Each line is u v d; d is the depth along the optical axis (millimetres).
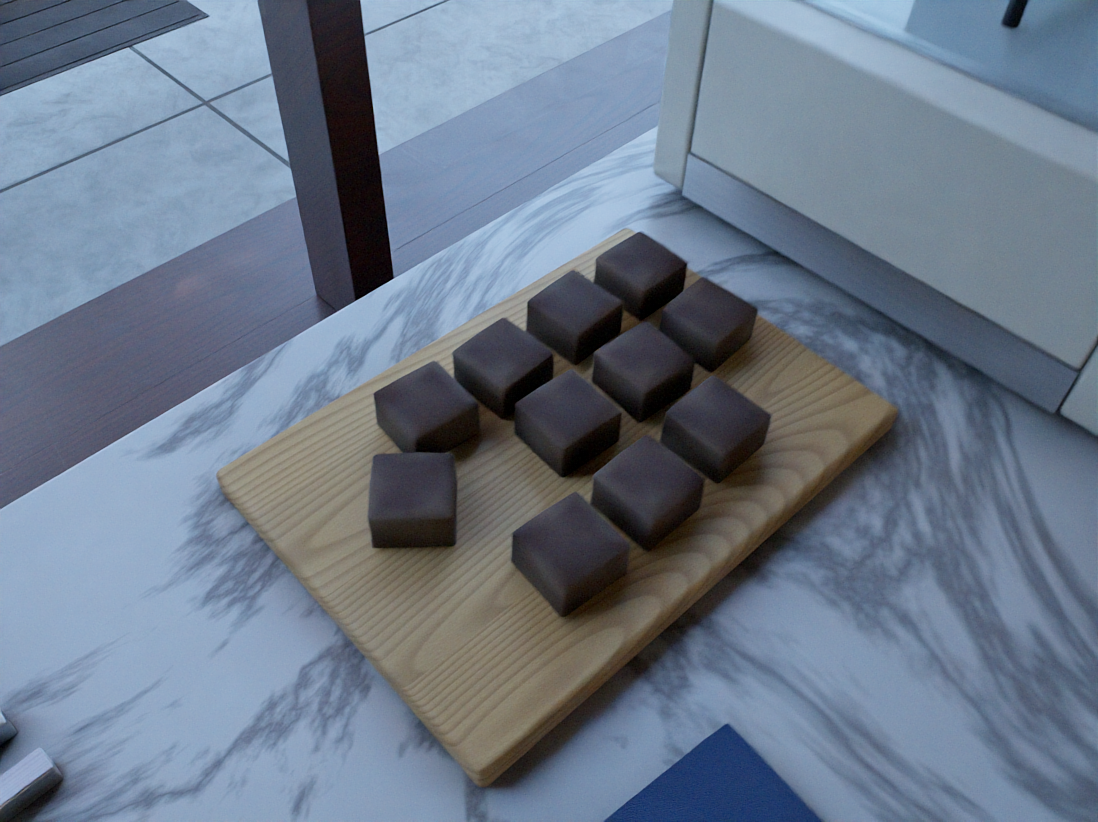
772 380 549
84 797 407
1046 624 473
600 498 478
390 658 433
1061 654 463
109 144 2204
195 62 2439
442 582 459
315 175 799
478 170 1126
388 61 2465
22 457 839
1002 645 465
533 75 2440
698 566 469
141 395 843
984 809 414
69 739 423
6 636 453
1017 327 535
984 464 538
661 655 457
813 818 400
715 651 459
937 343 580
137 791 409
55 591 469
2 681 439
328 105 730
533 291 592
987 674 455
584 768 421
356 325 594
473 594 455
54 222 2019
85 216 2034
